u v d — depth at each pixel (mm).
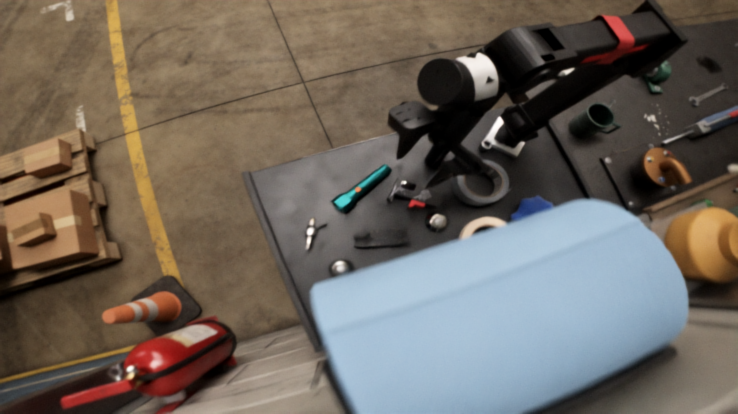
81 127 1742
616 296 228
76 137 1585
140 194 1693
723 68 1058
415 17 2043
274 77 1884
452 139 489
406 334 221
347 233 766
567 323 221
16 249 1314
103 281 1584
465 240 301
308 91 1879
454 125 471
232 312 1610
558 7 2168
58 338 1498
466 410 210
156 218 1674
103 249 1484
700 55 1060
